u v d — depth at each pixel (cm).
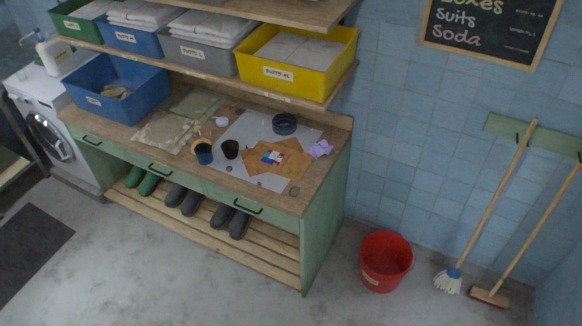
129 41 177.0
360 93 182.6
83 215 276.7
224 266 244.0
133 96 200.1
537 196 171.1
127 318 220.3
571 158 150.3
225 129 203.8
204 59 161.0
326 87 143.4
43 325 216.6
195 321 218.6
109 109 204.8
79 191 291.8
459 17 135.7
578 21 116.9
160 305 226.0
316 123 204.4
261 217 184.7
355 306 221.8
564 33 121.8
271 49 160.6
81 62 249.9
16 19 290.9
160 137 199.8
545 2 117.7
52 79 236.8
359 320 215.6
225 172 181.3
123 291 232.9
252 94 215.5
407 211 222.0
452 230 214.3
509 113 152.0
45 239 261.5
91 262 248.1
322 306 222.7
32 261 248.3
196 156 182.4
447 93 160.3
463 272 233.2
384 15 150.8
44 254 252.3
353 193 234.6
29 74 243.6
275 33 175.2
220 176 179.9
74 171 283.3
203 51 157.7
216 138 199.0
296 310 221.6
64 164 284.1
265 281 235.6
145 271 242.7
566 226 173.5
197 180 190.8
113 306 225.8
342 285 231.7
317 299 226.0
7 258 250.3
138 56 180.4
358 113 191.3
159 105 221.7
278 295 228.7
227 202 191.1
